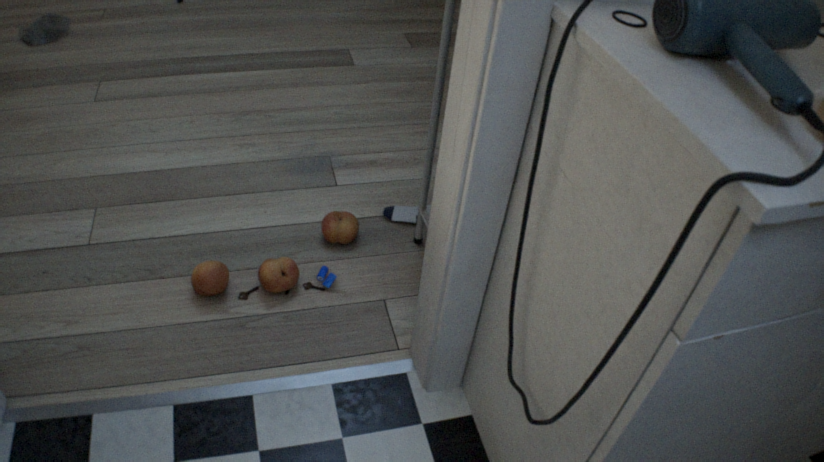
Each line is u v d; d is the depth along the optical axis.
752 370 0.652
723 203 0.476
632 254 0.611
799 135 0.515
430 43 2.450
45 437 1.016
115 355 1.177
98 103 1.886
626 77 0.575
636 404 0.626
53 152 1.665
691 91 0.552
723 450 0.833
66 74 2.015
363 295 1.380
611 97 0.618
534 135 0.801
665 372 0.582
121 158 1.674
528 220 0.846
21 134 1.718
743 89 0.574
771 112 0.543
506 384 0.981
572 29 0.661
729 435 0.791
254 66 2.160
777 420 0.821
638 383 0.620
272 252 1.454
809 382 0.752
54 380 1.111
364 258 1.471
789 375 0.706
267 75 2.118
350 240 1.473
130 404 1.096
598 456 0.711
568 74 0.697
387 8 2.701
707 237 0.499
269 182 1.656
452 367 1.158
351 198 1.639
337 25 2.503
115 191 1.562
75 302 1.265
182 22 2.410
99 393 1.105
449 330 1.073
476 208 0.888
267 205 1.582
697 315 0.523
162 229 1.472
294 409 1.137
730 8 0.564
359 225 1.560
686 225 0.483
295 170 1.708
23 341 1.168
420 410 1.166
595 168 0.664
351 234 1.460
